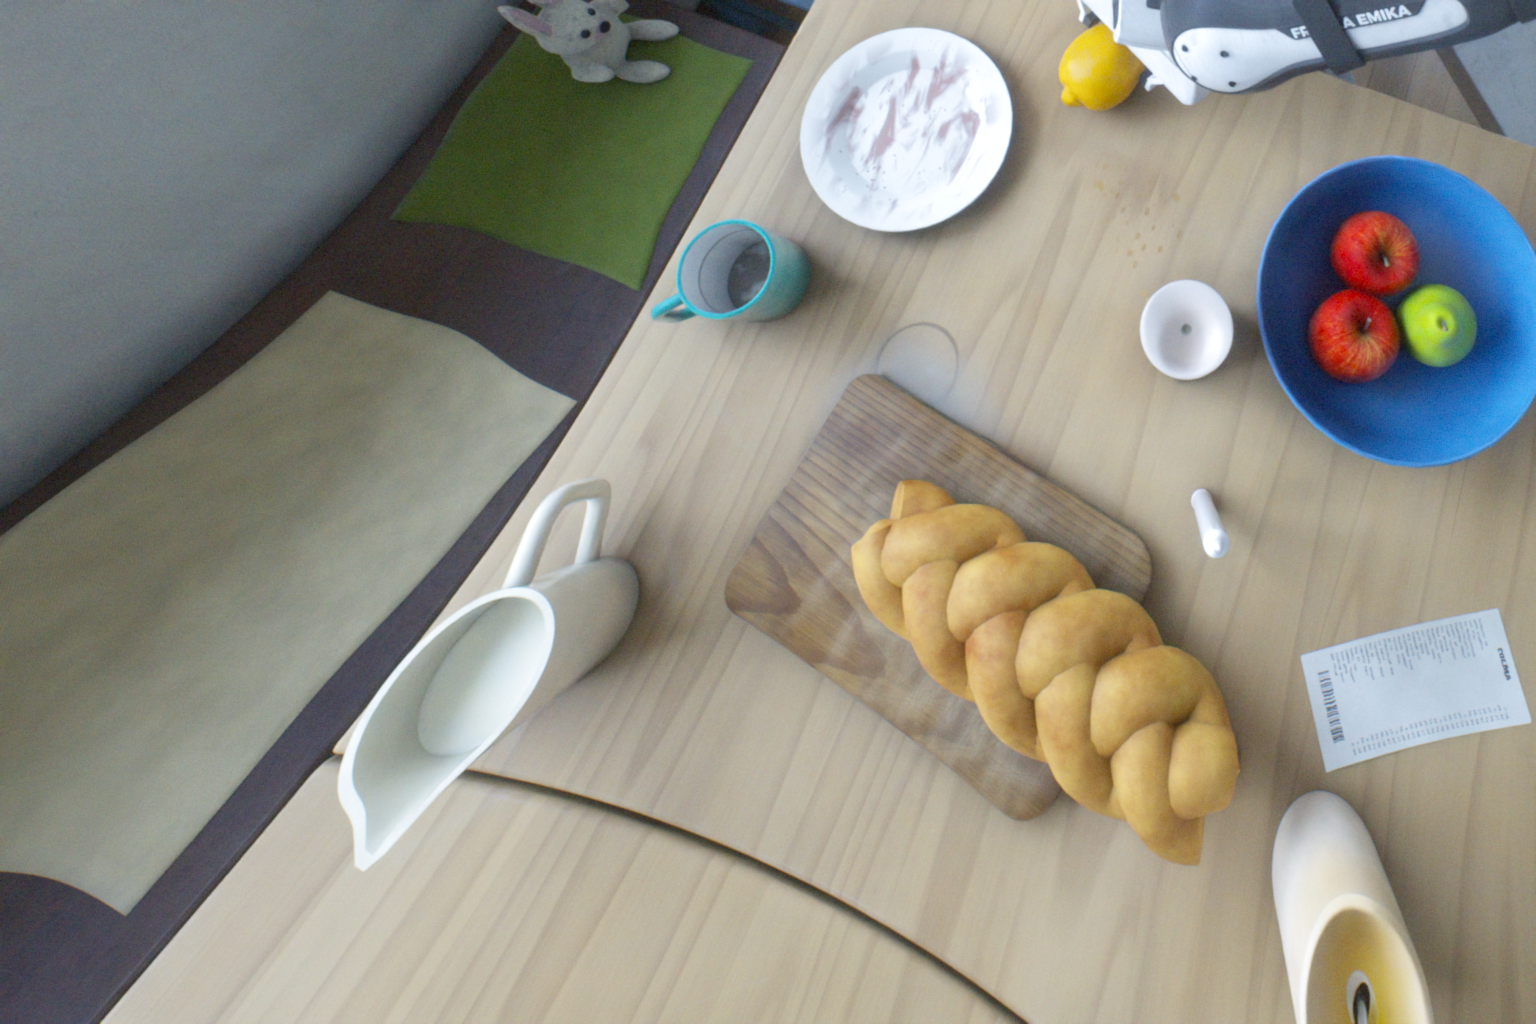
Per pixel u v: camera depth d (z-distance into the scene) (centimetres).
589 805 76.7
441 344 114.3
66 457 114.8
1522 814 76.4
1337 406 83.4
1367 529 82.3
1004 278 89.2
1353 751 77.0
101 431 115.5
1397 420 83.4
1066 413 85.2
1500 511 83.1
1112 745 68.7
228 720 104.7
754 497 82.4
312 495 109.8
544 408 111.8
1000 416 85.0
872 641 77.4
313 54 111.3
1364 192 89.7
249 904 76.7
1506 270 86.3
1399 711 77.9
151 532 109.8
